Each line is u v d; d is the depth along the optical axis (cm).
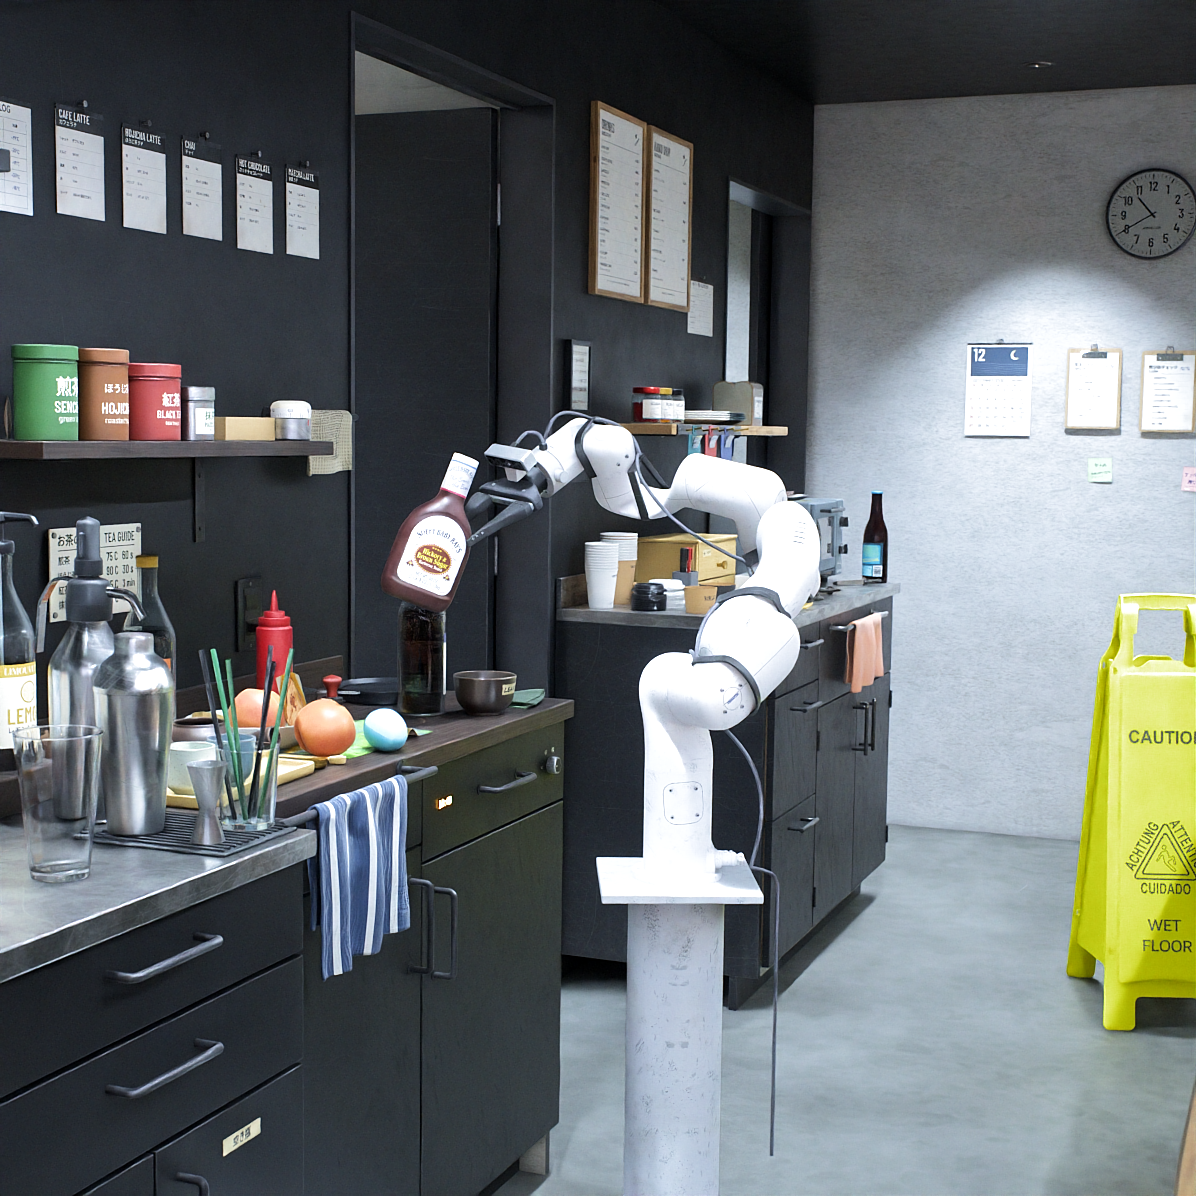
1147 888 408.0
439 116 414.5
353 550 334.7
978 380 595.3
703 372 515.5
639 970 253.9
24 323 249.1
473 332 415.9
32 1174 169.0
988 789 605.9
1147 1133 346.4
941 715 609.6
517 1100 305.2
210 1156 196.5
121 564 269.9
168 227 278.4
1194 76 551.1
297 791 232.6
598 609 423.3
